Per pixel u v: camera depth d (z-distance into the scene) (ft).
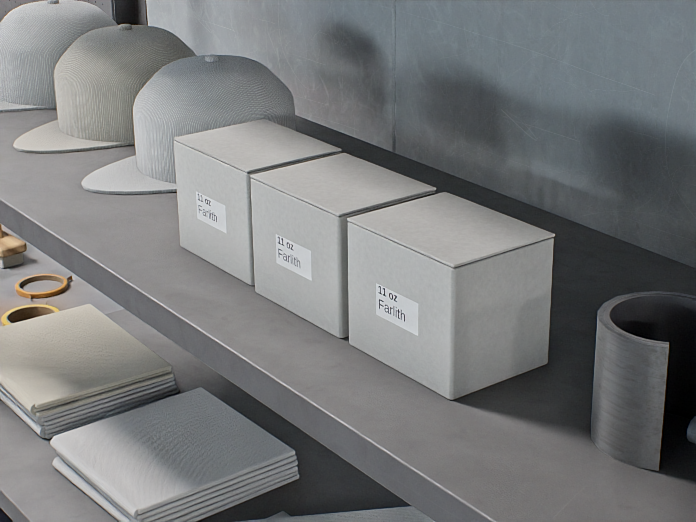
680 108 4.322
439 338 3.267
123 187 4.749
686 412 3.197
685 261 4.454
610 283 3.949
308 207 3.589
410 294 3.318
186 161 4.093
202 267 4.096
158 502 5.089
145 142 4.820
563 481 2.945
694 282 3.949
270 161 3.900
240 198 3.887
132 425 5.634
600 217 4.725
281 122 4.823
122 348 6.224
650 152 4.468
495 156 5.100
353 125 5.799
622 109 4.525
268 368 3.464
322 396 3.320
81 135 5.294
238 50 6.419
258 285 3.890
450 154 5.314
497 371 3.359
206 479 5.233
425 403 3.281
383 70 5.539
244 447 5.457
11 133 5.418
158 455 5.405
